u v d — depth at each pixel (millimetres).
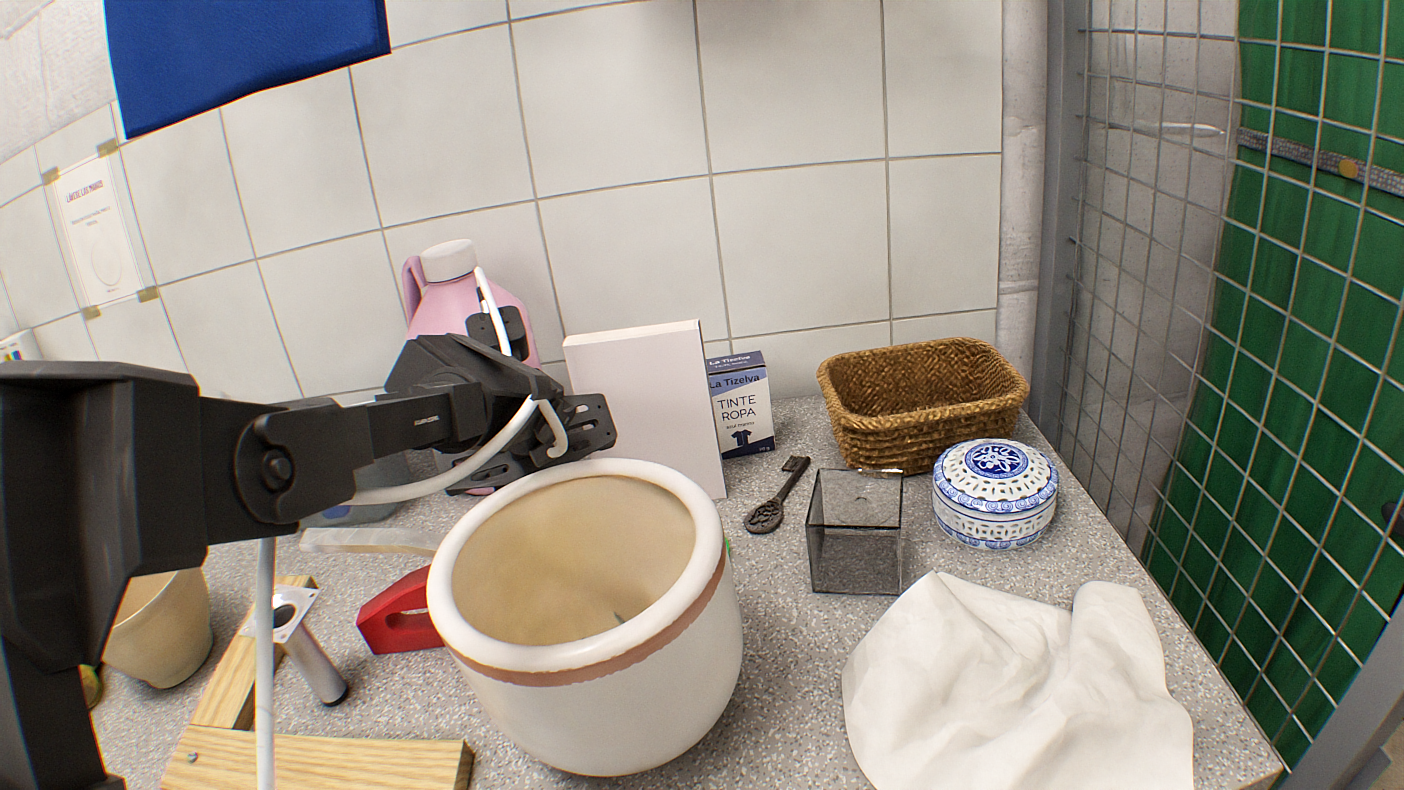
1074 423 991
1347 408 595
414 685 466
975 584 558
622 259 753
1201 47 759
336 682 436
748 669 499
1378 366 539
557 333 777
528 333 675
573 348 594
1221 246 761
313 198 636
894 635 449
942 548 613
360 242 673
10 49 396
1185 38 750
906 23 690
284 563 585
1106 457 1036
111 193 543
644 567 512
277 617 408
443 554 378
